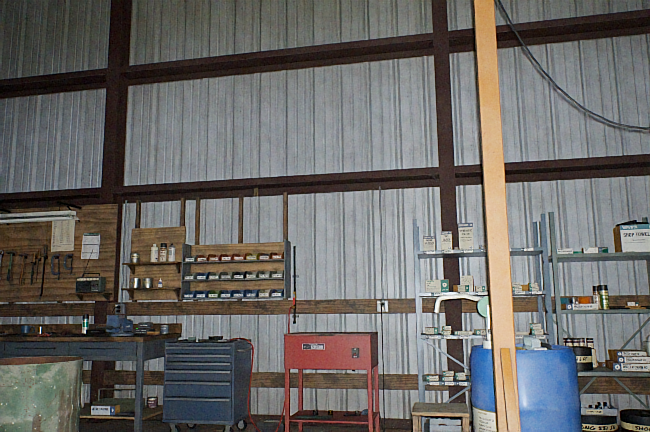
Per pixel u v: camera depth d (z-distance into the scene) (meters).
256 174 6.069
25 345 5.240
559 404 2.947
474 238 5.458
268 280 5.599
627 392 4.803
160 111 6.396
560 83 5.511
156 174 6.285
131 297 5.858
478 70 2.605
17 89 6.799
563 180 5.372
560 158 5.419
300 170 5.937
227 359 5.035
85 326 5.819
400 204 5.692
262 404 5.644
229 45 6.348
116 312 5.854
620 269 5.145
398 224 5.650
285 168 6.009
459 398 5.077
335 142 5.903
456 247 5.117
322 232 5.784
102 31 6.727
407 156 5.719
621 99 5.400
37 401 3.019
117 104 6.301
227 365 5.026
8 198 6.408
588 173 5.325
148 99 6.453
